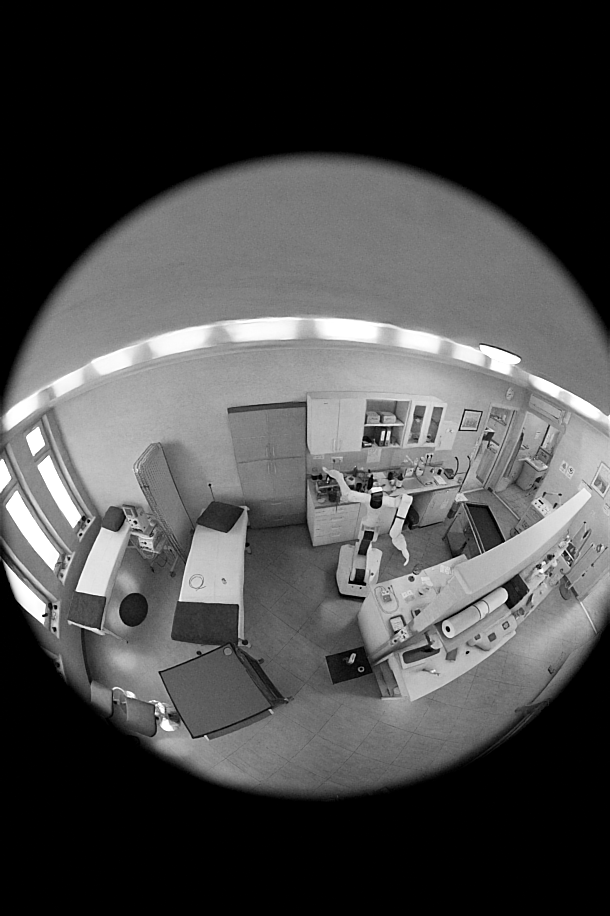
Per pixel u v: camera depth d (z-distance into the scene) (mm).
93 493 2399
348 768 753
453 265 231
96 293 178
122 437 2134
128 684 1104
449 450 3420
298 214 147
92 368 1510
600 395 538
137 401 1968
